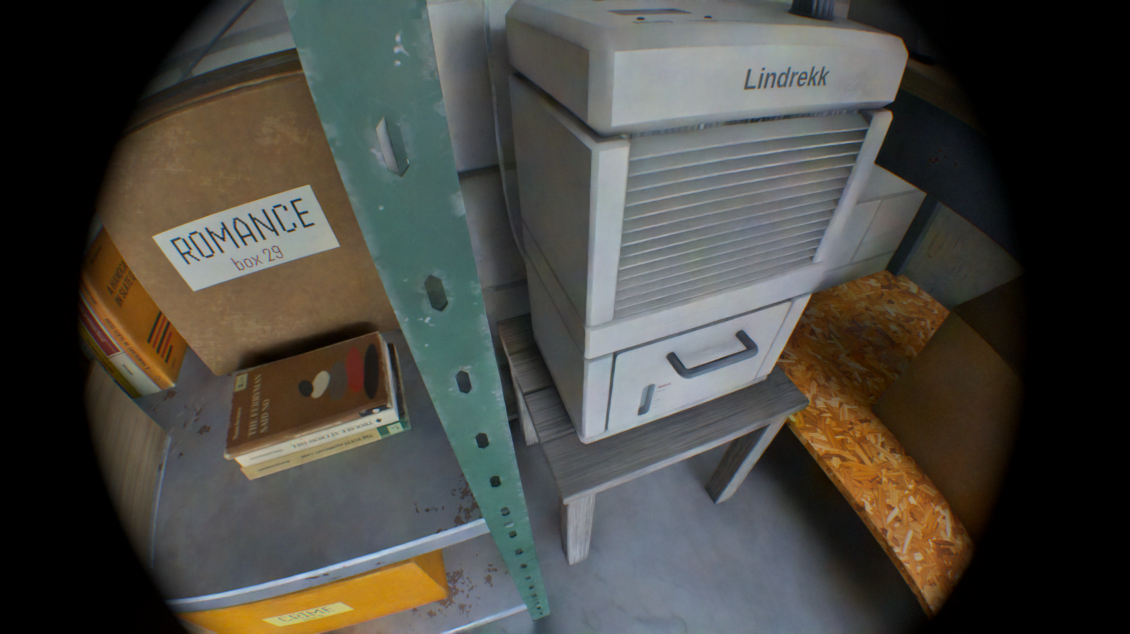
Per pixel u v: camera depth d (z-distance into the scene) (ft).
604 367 1.506
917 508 2.155
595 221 1.046
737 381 1.986
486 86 1.718
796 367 2.945
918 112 1.408
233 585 0.993
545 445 1.942
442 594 2.079
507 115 1.835
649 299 1.344
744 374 1.961
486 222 2.176
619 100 0.849
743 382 2.019
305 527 1.120
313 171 1.154
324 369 1.337
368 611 1.939
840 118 1.135
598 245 1.101
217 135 0.992
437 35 1.520
